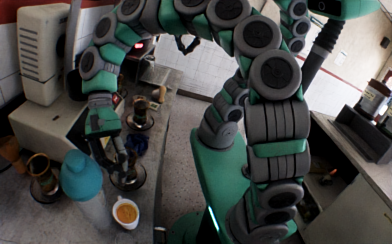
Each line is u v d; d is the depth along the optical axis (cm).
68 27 15.3
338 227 100.9
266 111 27.7
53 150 14.3
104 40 19.7
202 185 53.0
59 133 15.4
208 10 25.6
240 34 26.7
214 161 60.9
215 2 26.0
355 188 101.0
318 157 188.0
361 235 86.8
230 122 65.1
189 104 222.8
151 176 37.3
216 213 44.0
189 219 96.2
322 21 265.9
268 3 217.2
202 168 55.5
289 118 28.4
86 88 18.9
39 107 12.3
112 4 51.4
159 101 54.2
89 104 19.5
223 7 26.1
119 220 20.0
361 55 341.6
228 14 26.3
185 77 219.7
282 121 28.0
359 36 313.5
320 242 107.3
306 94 333.4
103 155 22.3
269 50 27.8
